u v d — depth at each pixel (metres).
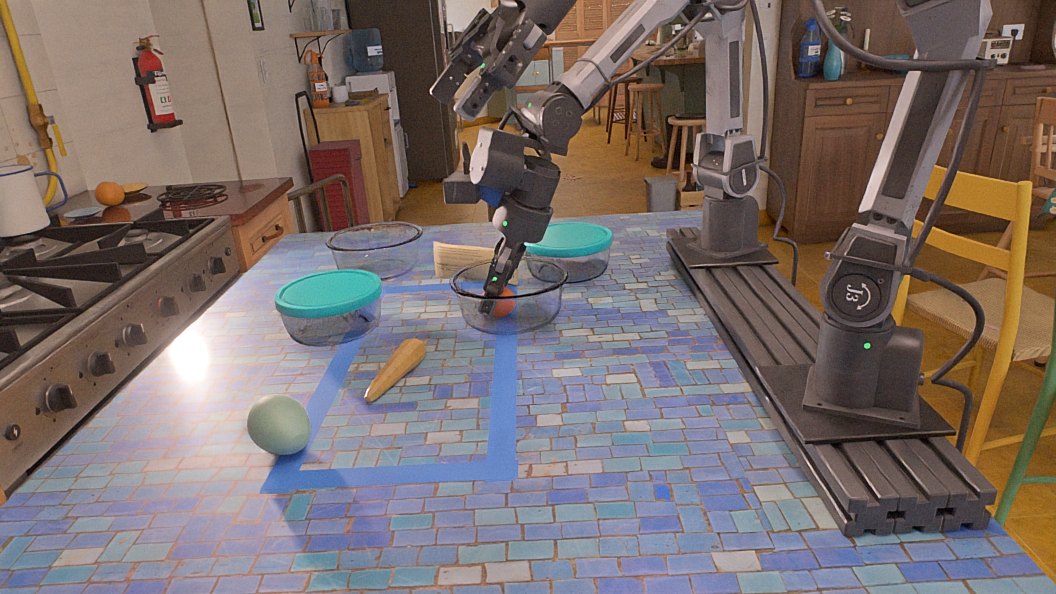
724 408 0.744
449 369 0.865
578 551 0.560
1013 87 3.554
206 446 0.735
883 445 0.610
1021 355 1.717
